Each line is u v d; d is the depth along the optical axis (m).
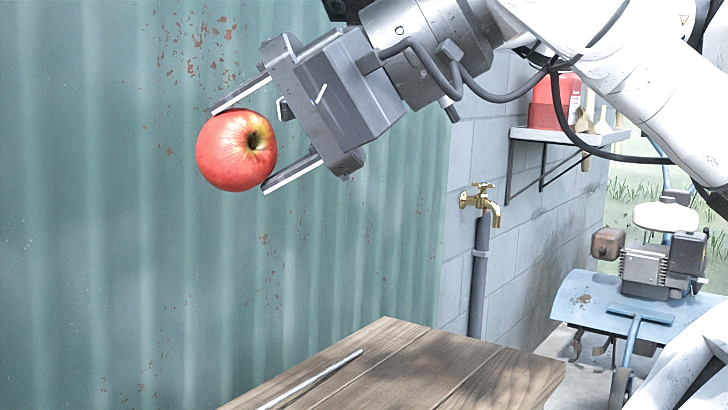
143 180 0.866
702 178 0.497
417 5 0.483
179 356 0.973
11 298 0.745
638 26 0.452
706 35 0.890
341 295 1.313
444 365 0.961
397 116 0.457
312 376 0.907
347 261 1.342
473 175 2.039
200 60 0.920
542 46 0.959
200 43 0.916
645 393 0.941
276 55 0.511
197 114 0.924
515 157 2.343
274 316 1.160
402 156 1.452
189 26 0.895
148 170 0.868
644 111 0.487
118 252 0.858
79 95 0.775
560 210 2.949
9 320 0.748
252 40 1.013
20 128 0.720
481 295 2.130
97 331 0.837
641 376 2.692
